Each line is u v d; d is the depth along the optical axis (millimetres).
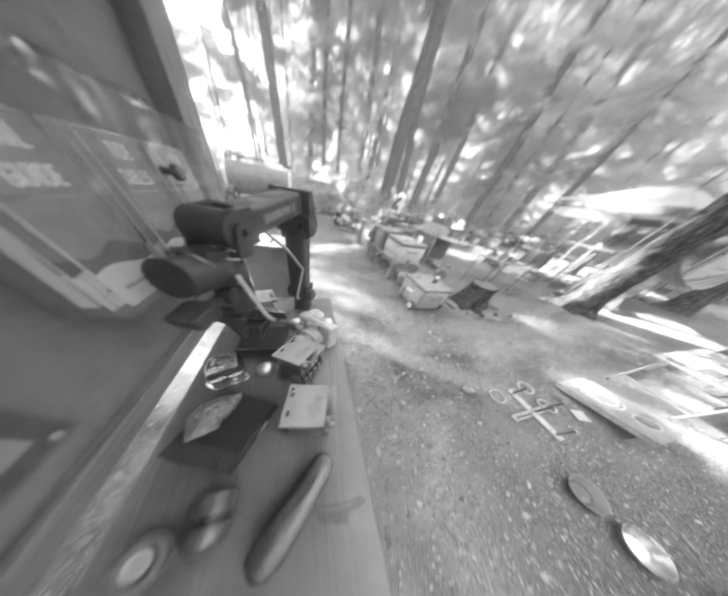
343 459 329
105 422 248
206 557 225
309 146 15163
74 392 215
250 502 268
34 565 171
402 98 13728
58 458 201
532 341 2285
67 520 194
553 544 840
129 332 282
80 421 221
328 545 247
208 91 23190
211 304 247
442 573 726
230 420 322
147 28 277
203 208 219
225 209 226
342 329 1882
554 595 724
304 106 14063
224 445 288
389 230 3312
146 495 258
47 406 193
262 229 293
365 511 279
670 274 3145
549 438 1261
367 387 1364
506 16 9807
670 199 3105
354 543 252
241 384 413
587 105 10823
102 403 244
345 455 334
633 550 864
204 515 225
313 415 290
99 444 231
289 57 10744
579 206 3807
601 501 981
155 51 292
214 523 226
